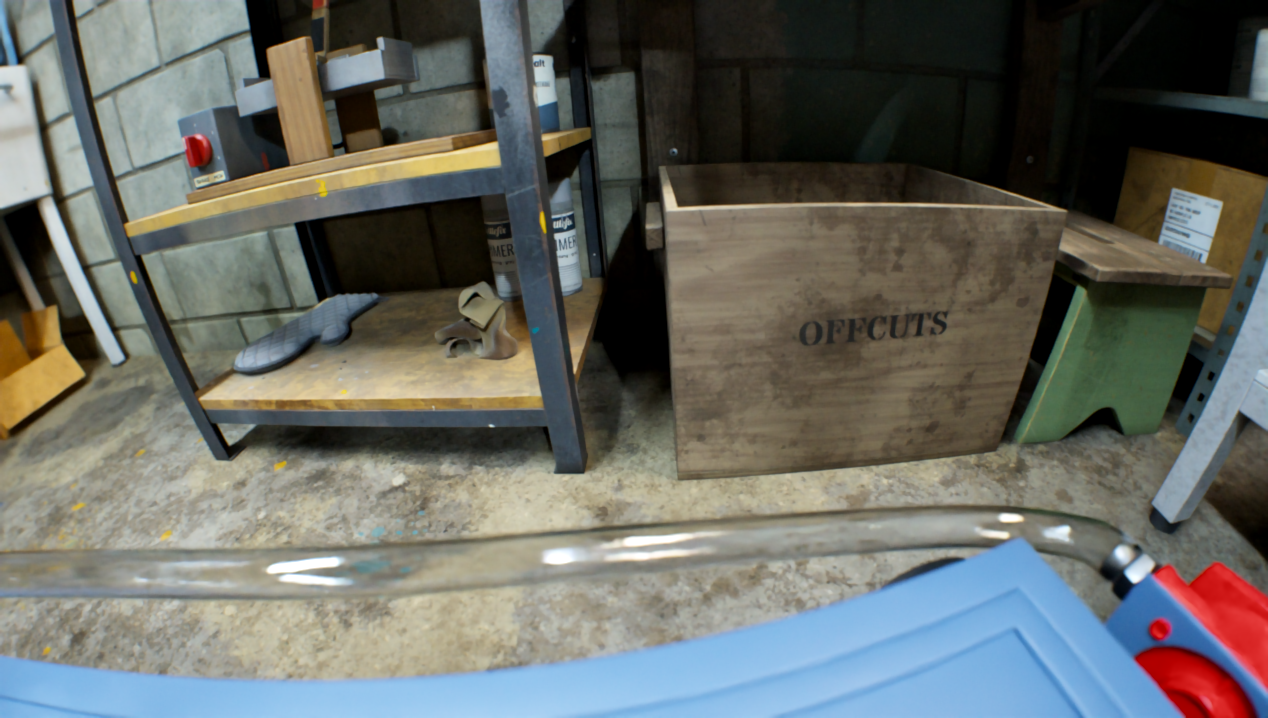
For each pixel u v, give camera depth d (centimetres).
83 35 67.1
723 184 77.9
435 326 77.5
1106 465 52.4
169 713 17.0
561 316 52.9
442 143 47.1
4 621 33.4
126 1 65.0
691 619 42.3
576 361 63.6
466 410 58.1
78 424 76.3
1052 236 44.2
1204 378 50.7
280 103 46.1
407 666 38.1
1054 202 81.9
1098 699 16.0
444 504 57.5
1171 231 59.8
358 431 72.3
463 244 92.2
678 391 53.4
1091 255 48.0
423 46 74.4
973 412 55.0
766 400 53.9
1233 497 42.2
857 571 45.2
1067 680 17.3
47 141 78.2
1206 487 37.2
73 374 89.9
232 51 72.8
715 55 74.7
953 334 49.9
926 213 43.7
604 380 82.4
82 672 17.6
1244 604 16.0
